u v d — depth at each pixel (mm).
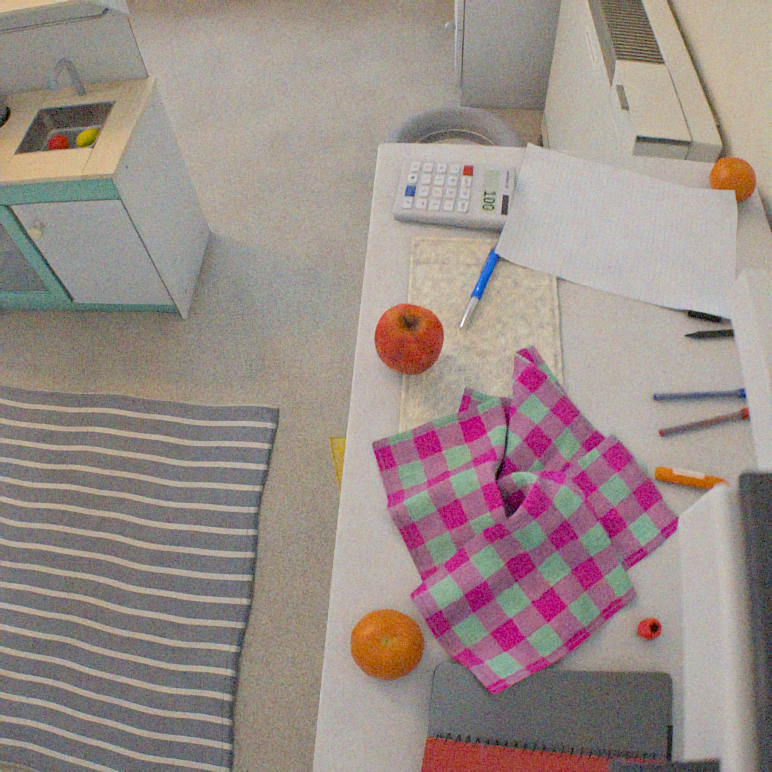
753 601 159
